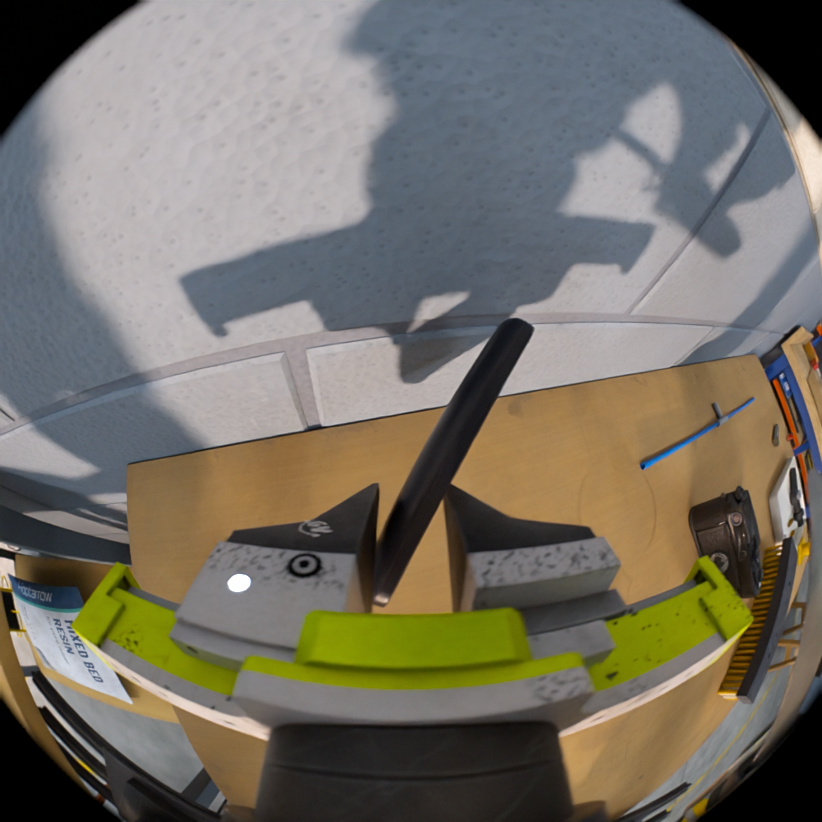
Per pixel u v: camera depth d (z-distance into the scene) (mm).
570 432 271
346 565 69
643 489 259
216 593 56
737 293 189
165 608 57
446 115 65
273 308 122
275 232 90
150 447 192
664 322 226
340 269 115
